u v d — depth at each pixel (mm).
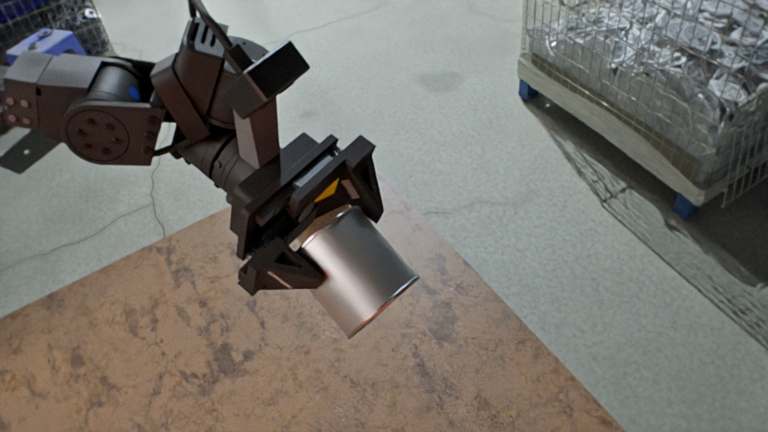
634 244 1844
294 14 3377
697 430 1372
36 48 2493
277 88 326
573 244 1875
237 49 333
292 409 630
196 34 408
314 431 608
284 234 431
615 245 1851
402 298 727
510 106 2466
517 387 621
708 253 1779
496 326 681
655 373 1506
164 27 3498
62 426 634
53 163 2552
